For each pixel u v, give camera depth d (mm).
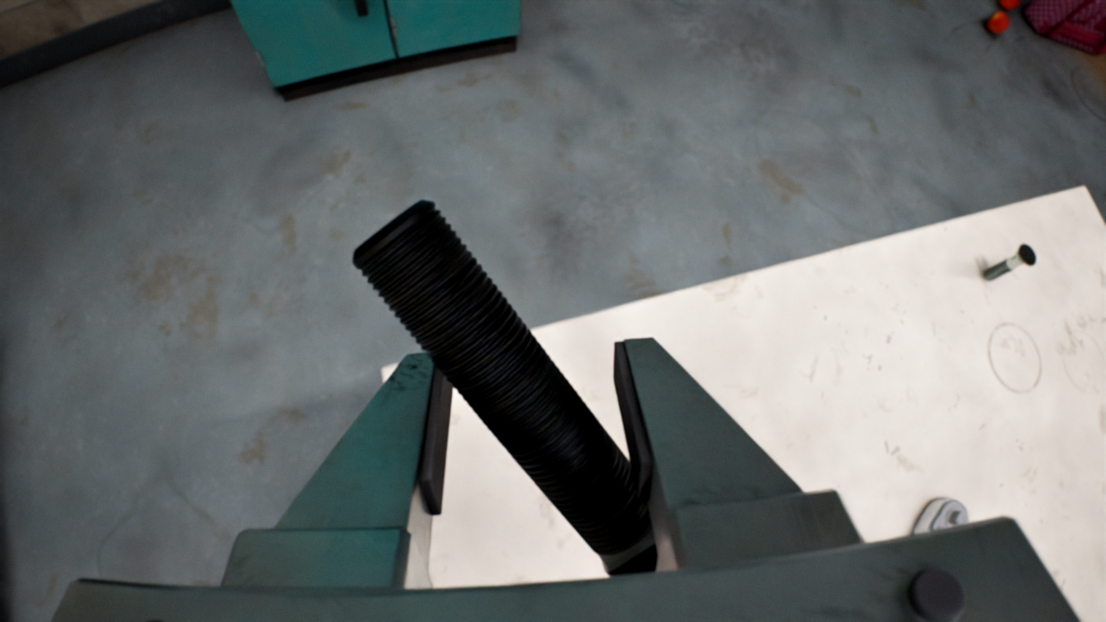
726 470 88
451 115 1348
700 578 58
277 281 1191
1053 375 445
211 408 1098
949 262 472
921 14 1614
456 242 99
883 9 1600
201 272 1186
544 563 376
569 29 1459
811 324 443
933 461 414
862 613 53
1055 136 1509
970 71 1553
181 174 1257
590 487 108
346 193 1266
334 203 1257
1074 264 485
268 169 1274
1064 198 510
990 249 480
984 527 59
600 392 415
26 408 1058
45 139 1269
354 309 1184
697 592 57
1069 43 1647
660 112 1392
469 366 99
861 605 54
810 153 1389
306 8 1056
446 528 379
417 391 107
